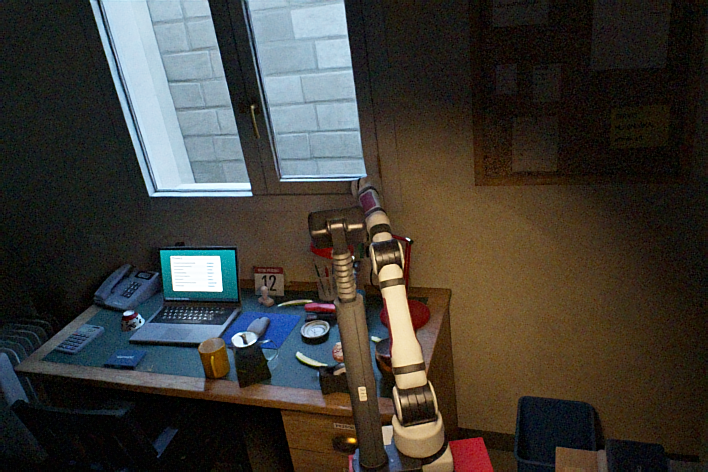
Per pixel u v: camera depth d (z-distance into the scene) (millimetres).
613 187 1738
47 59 2141
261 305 2122
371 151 1926
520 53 1637
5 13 2105
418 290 2074
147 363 1888
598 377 2049
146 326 2068
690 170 1653
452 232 1963
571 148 1712
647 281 1838
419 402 1128
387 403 1570
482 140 1773
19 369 1954
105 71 2089
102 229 2445
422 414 1130
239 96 1980
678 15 1482
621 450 1254
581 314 1958
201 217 2259
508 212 1871
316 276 2065
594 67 1593
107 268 2542
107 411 1541
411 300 1986
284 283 2229
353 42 1782
